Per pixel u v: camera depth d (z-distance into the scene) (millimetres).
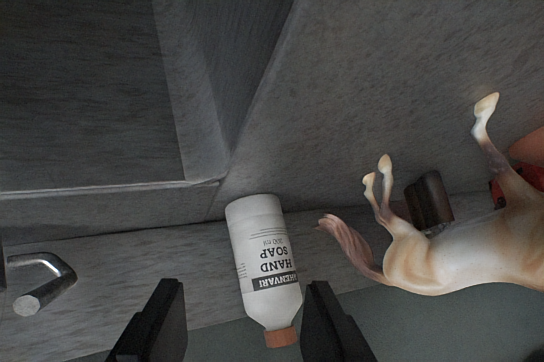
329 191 310
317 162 225
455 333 440
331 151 210
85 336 268
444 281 206
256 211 263
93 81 210
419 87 154
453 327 441
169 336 83
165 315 79
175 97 228
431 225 322
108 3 226
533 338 491
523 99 194
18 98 192
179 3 234
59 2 214
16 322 253
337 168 247
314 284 96
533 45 141
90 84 209
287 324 268
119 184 201
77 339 265
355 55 121
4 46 196
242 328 337
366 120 176
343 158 228
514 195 173
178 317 94
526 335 488
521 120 229
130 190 205
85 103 205
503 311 482
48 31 207
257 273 257
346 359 65
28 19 204
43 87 198
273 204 271
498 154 179
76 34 213
